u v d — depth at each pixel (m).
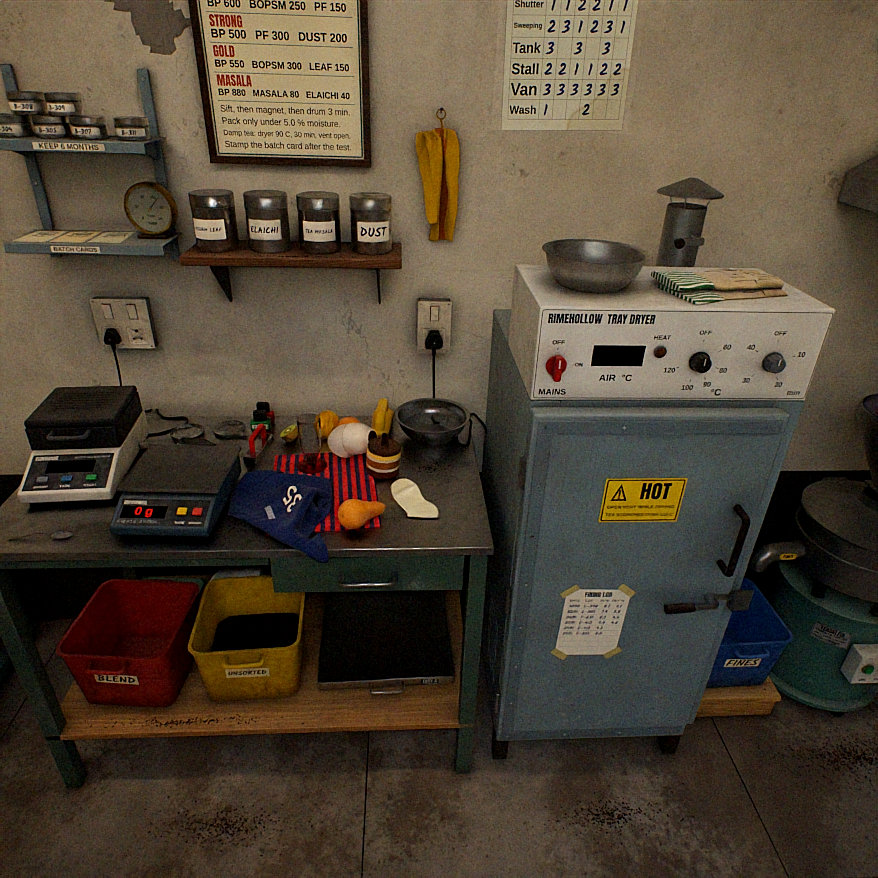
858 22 1.500
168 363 1.822
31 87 1.471
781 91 1.563
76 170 1.562
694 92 1.554
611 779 1.801
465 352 1.856
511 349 1.460
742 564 1.495
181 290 1.721
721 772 1.830
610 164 1.624
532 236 1.702
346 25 1.440
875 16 1.496
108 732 1.638
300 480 1.564
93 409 1.537
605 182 1.645
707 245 1.741
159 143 1.531
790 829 1.695
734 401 1.277
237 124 1.525
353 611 2.027
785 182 1.670
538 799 1.745
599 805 1.736
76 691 1.742
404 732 1.911
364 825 1.676
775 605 2.052
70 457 1.507
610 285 1.212
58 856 1.583
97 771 1.776
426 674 1.822
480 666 2.134
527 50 1.489
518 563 1.400
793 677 2.024
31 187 1.575
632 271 1.203
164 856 1.590
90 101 1.492
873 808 1.751
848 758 1.879
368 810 1.705
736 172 1.651
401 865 1.588
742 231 1.727
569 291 1.242
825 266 1.789
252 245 1.549
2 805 1.687
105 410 1.534
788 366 1.244
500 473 1.625
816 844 1.663
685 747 1.896
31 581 2.182
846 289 1.826
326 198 1.491
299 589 1.433
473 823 1.683
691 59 1.518
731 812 1.730
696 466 1.298
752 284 1.250
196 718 1.680
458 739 1.725
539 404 1.255
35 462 1.492
